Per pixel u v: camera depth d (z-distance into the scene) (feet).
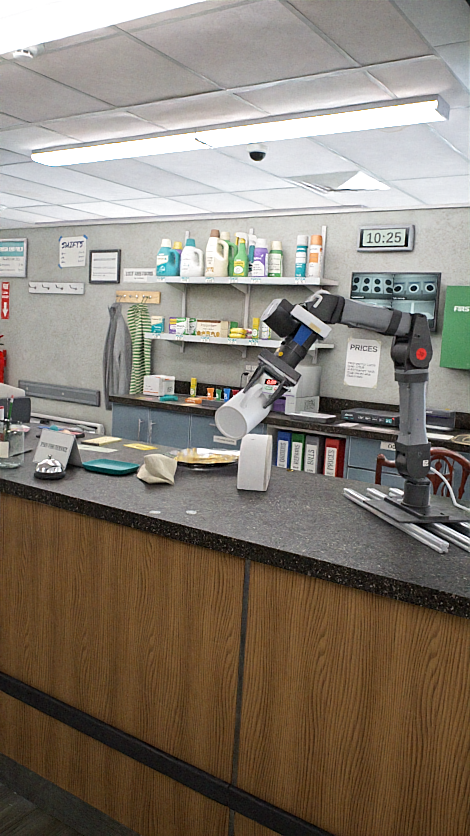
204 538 4.886
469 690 4.031
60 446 6.707
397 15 7.062
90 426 16.816
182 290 15.046
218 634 5.022
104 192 17.554
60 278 17.268
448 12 6.846
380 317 5.070
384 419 11.763
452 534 4.919
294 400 12.383
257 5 7.022
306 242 12.735
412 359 5.135
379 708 4.356
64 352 17.376
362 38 7.651
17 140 12.928
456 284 11.913
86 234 16.668
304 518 5.349
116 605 5.575
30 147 13.400
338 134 11.353
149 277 14.602
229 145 12.421
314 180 14.584
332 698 4.538
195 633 5.141
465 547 4.764
